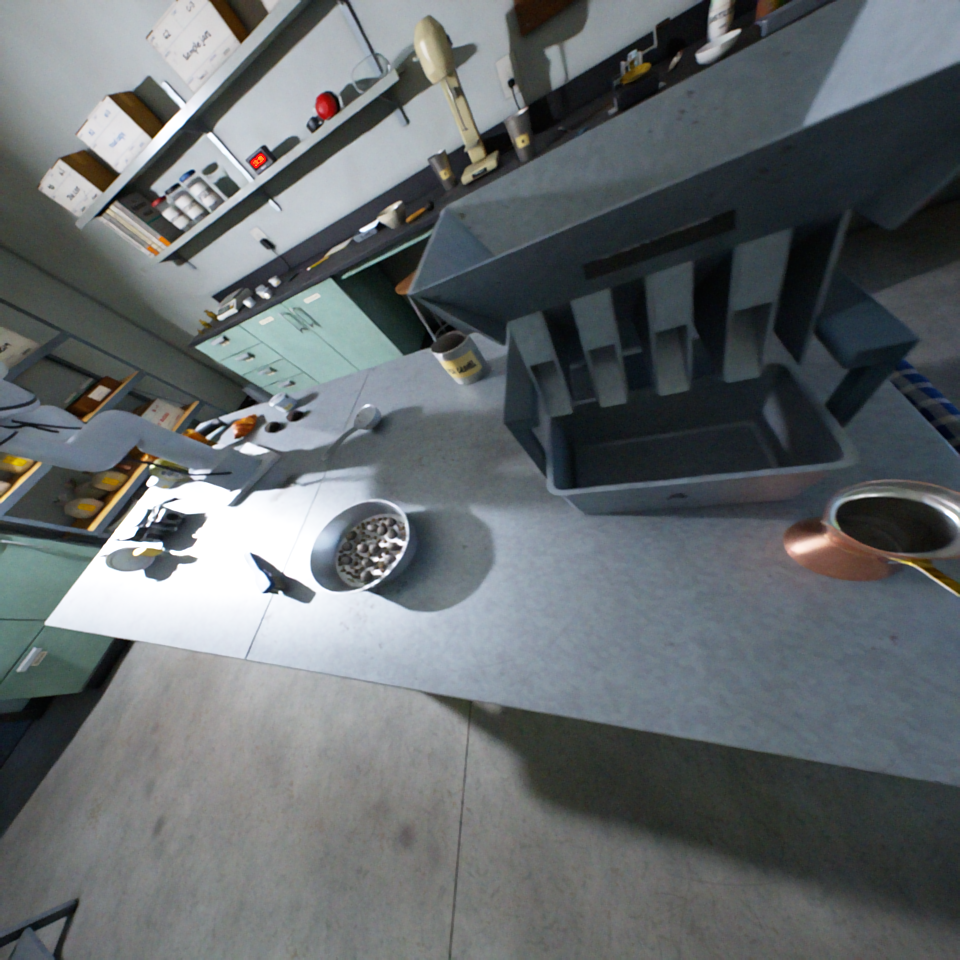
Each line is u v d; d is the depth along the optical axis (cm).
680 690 29.2
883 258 139.5
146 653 194.8
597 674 32.3
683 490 32.0
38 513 217.0
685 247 21.0
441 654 39.7
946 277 123.9
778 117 23.4
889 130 14.5
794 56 21.7
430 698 115.7
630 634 33.0
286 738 129.3
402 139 162.0
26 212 203.9
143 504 106.4
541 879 81.4
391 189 179.9
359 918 91.2
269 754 128.5
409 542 47.4
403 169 172.9
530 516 45.2
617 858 78.3
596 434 44.8
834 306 24.2
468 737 104.5
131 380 235.2
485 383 66.7
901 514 24.9
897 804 67.3
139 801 140.7
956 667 23.8
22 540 175.0
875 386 24.4
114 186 170.3
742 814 74.5
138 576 81.1
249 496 80.7
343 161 171.3
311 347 225.5
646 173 26.7
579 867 80.0
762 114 23.5
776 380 33.1
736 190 16.8
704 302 30.2
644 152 26.1
